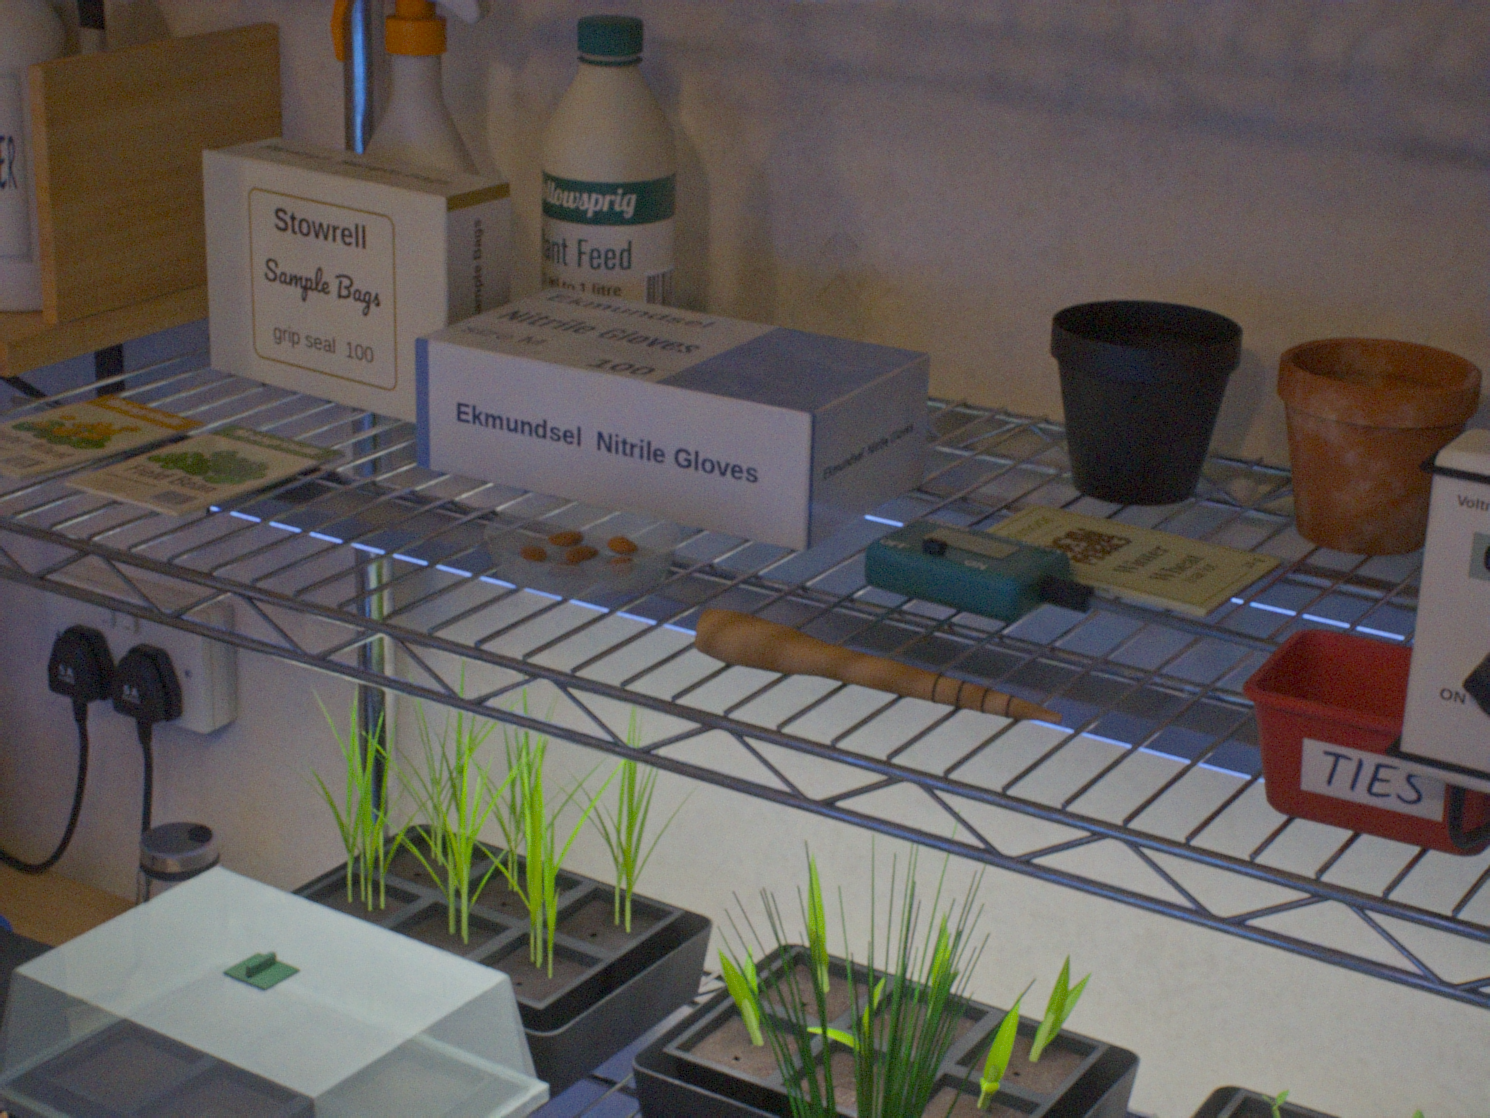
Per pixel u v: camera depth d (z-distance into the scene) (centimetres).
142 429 134.3
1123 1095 145.6
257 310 141.8
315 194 137.0
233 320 143.1
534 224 161.0
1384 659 99.0
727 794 165.4
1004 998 158.7
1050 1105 140.7
